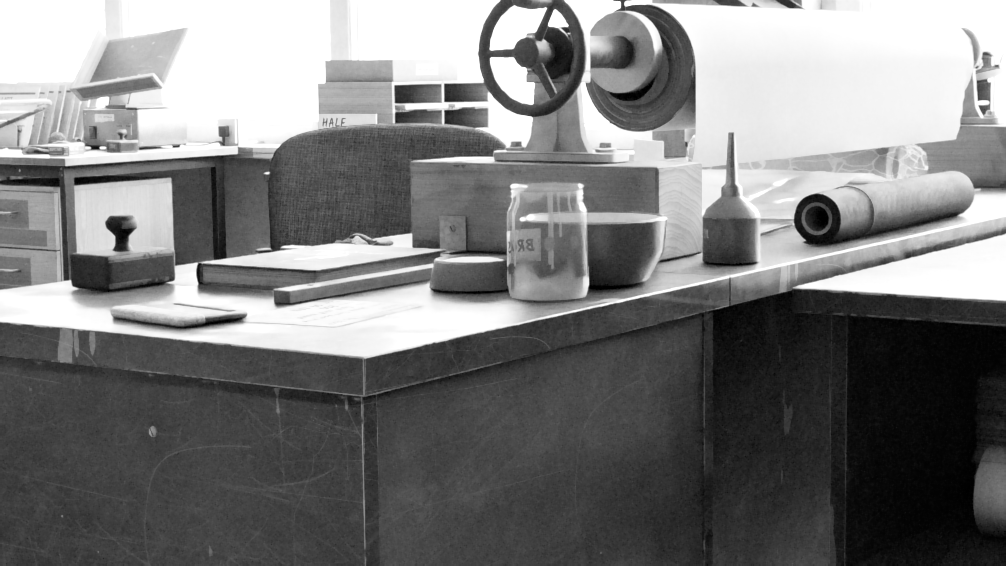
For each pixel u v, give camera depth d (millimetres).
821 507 2463
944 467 2123
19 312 1610
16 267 5912
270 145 6364
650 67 2118
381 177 2974
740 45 2236
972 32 3013
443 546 1460
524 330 1513
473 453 1487
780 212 2349
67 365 1533
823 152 2456
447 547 1464
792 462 2379
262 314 1572
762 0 5081
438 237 2091
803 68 2375
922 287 1863
